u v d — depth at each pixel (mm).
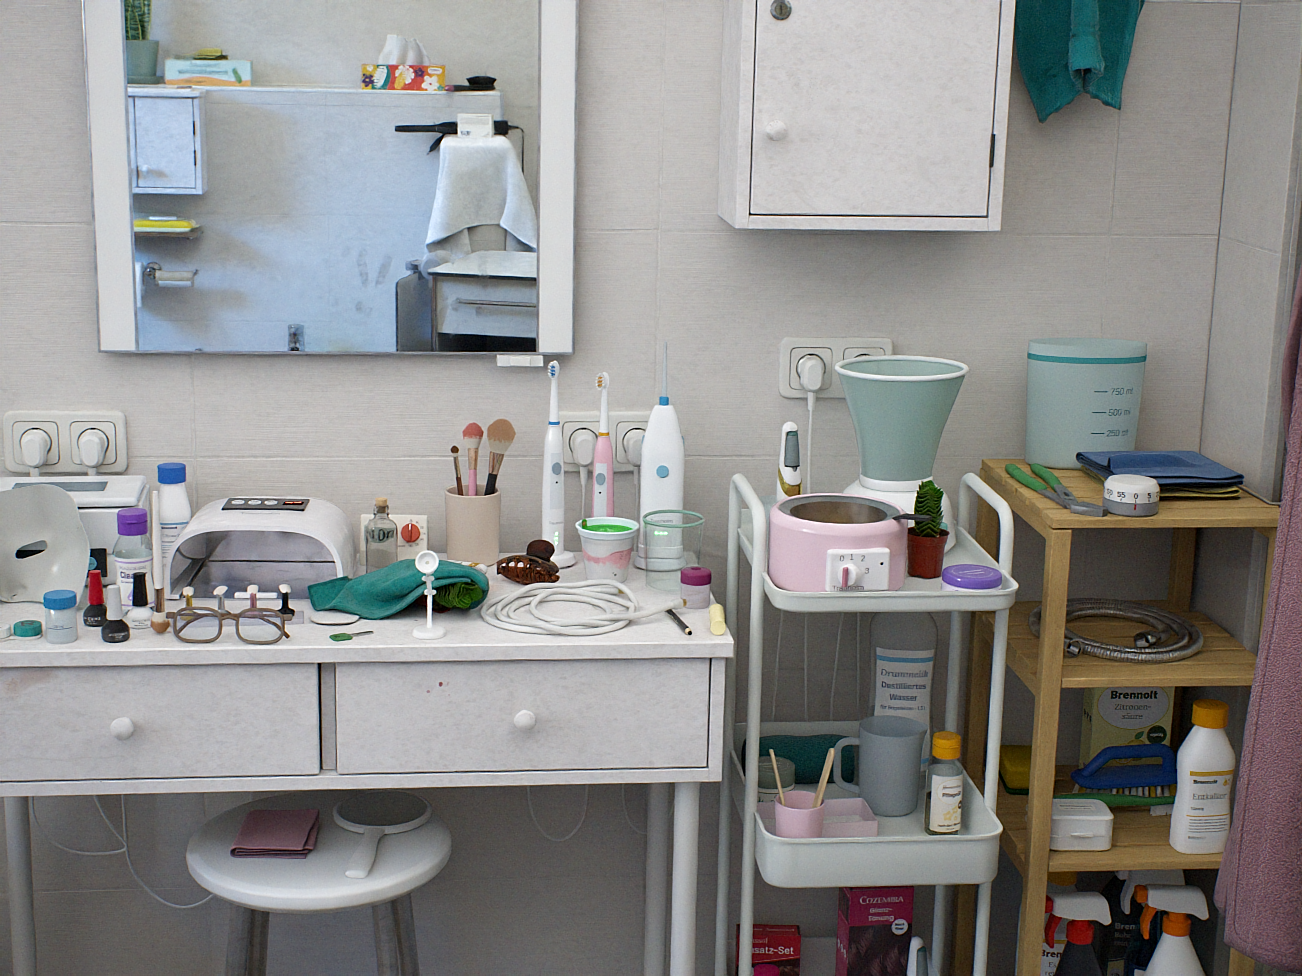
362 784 2257
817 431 2649
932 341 2636
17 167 2463
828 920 2819
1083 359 2560
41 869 2679
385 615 2295
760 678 2363
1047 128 2586
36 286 2499
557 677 2251
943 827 2474
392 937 2364
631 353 2598
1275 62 2466
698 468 2644
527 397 2597
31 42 2430
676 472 2503
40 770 2213
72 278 2501
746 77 2364
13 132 2453
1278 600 2108
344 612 2307
